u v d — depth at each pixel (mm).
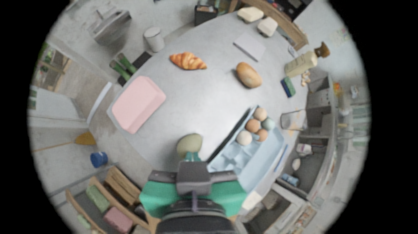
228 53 311
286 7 479
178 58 256
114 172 852
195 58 259
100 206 348
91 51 461
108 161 975
